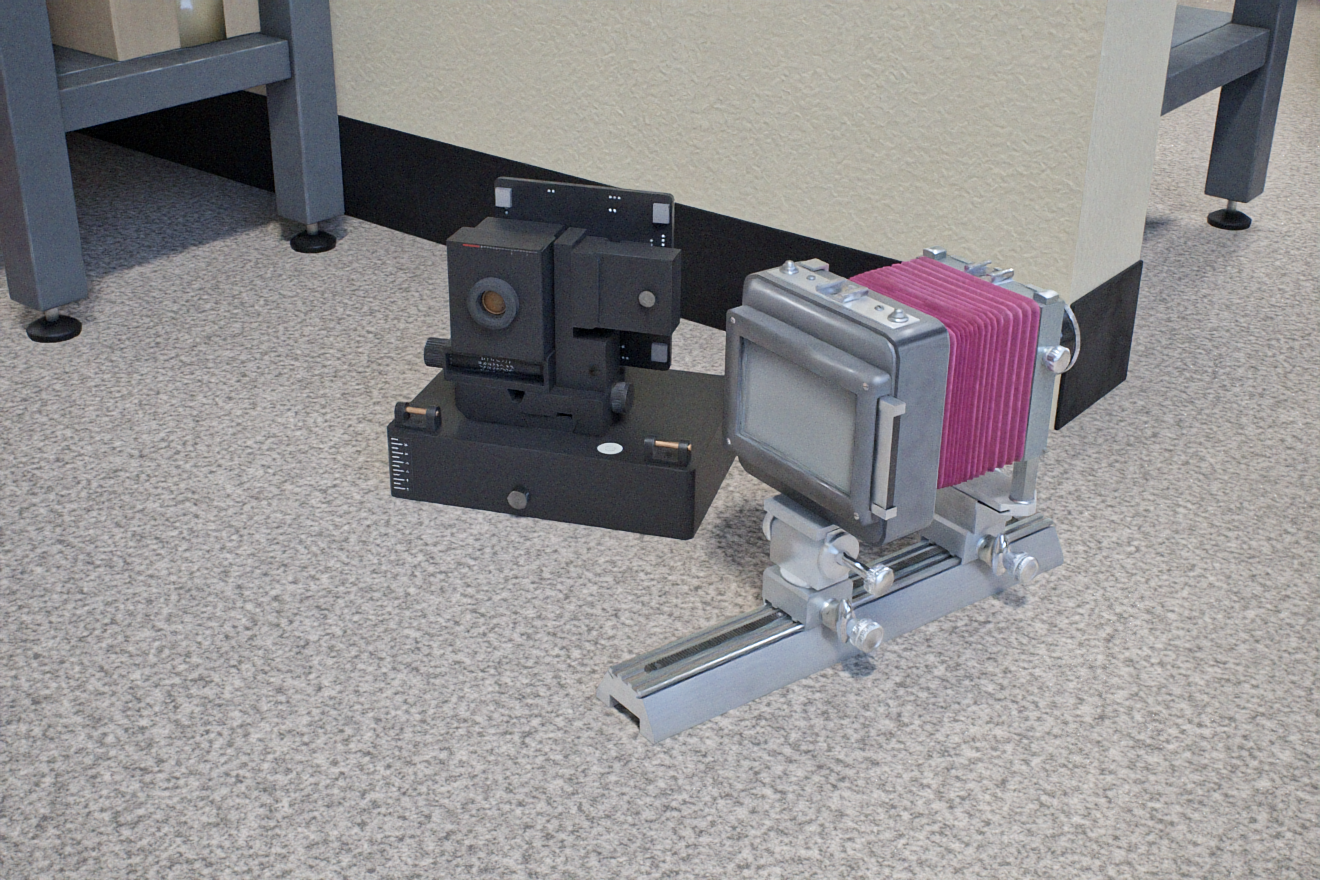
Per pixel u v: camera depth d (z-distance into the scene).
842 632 0.927
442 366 1.111
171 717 0.894
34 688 0.916
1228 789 0.852
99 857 0.793
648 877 0.786
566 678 0.932
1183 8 1.618
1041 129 1.152
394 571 1.033
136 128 1.809
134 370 1.300
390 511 1.102
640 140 1.379
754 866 0.794
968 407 0.905
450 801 0.834
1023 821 0.827
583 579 1.028
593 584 1.023
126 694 0.912
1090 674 0.943
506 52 1.439
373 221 1.617
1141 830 0.822
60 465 1.154
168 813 0.823
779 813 0.829
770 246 1.327
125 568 1.032
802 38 1.248
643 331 1.069
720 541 1.073
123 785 0.842
